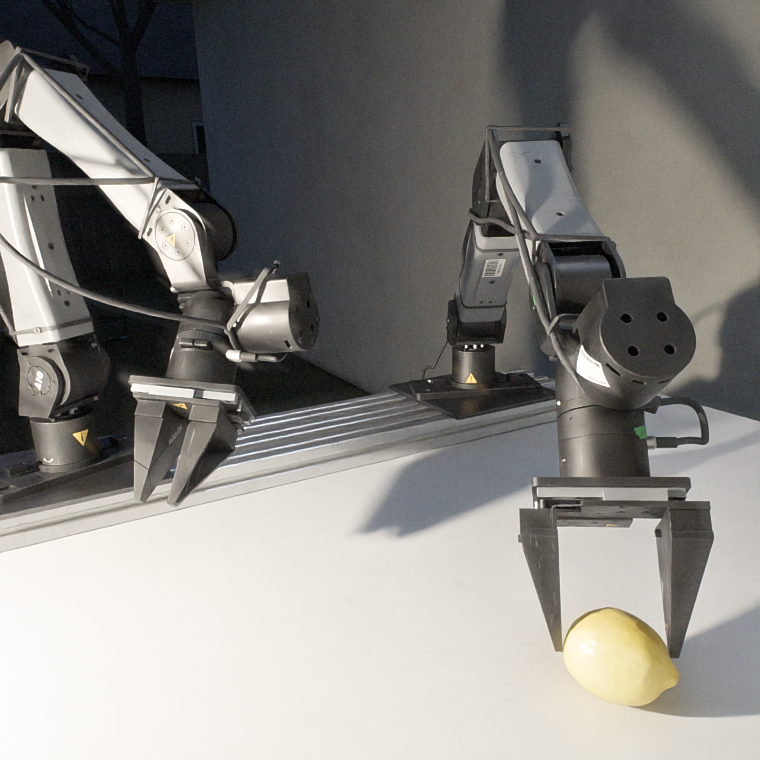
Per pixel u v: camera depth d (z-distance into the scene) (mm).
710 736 458
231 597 625
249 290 629
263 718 482
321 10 3698
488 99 2612
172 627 586
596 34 2129
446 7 2755
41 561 700
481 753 447
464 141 2777
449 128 2853
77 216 9523
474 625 574
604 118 2146
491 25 2539
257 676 523
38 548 726
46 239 729
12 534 722
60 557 706
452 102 2810
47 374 736
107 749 462
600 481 476
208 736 469
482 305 942
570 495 483
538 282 562
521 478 855
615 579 635
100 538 741
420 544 705
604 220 2204
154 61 12095
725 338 1896
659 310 451
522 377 1086
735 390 1893
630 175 2091
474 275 884
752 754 444
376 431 914
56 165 9282
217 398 623
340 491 834
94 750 462
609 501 470
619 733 461
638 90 2025
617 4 2048
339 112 3692
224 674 527
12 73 645
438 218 3019
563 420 519
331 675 521
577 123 2244
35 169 722
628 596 609
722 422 1029
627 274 2155
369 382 3863
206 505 809
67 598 634
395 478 866
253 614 599
